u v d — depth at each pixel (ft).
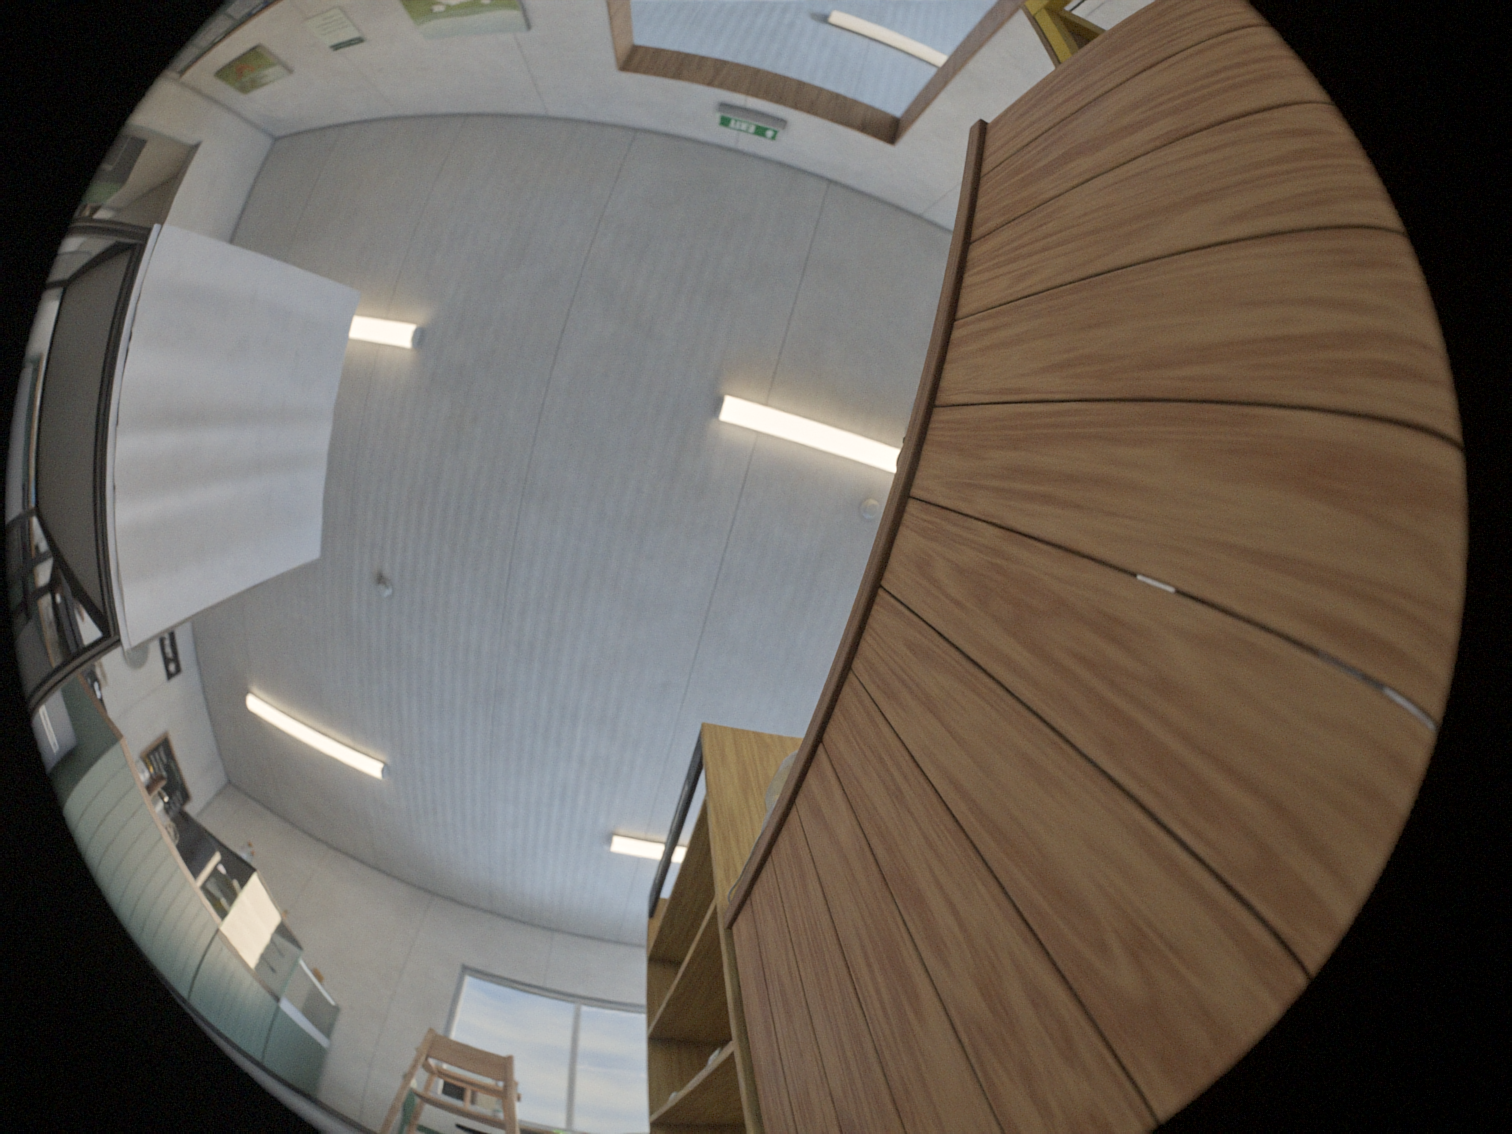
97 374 1.037
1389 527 0.196
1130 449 0.826
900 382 8.637
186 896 1.699
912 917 1.030
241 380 2.711
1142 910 0.449
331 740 8.707
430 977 7.134
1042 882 0.705
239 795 8.500
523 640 8.804
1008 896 0.779
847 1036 0.964
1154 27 0.437
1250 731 0.410
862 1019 0.960
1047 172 1.154
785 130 6.490
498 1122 1.715
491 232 7.293
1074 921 0.575
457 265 7.335
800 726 9.774
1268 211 0.373
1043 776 0.839
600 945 10.516
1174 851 0.455
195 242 1.511
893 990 0.927
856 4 6.747
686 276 7.891
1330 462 0.333
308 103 4.668
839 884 1.453
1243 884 0.283
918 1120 0.490
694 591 8.970
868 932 1.173
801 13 6.763
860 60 7.165
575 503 8.440
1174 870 0.434
